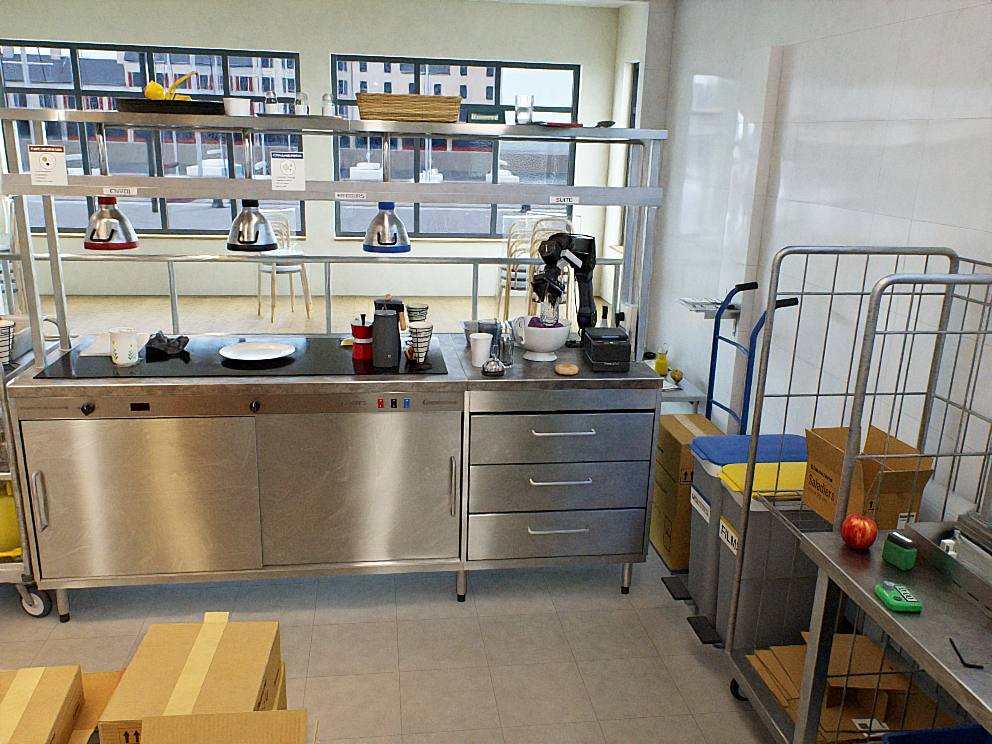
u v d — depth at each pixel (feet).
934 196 8.211
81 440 9.045
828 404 10.167
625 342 9.854
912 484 6.947
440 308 27.860
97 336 10.896
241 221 9.542
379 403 9.361
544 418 9.705
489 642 9.595
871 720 7.149
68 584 9.540
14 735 4.803
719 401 12.945
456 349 10.779
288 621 9.893
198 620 9.864
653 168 9.744
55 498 9.188
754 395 12.151
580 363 10.277
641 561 10.493
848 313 9.716
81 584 9.562
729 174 12.924
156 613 9.983
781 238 11.294
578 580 10.993
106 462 9.151
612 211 29.124
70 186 8.558
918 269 8.461
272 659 5.506
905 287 8.671
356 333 10.023
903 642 5.128
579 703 8.609
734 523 8.798
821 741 7.331
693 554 10.047
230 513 9.516
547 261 9.528
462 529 9.967
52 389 8.830
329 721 8.243
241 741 4.432
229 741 4.426
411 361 10.083
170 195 8.713
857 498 7.033
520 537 10.104
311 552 9.873
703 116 13.919
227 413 9.172
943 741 6.746
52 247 9.830
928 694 8.065
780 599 8.797
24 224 8.988
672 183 15.397
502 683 8.886
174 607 10.117
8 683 5.243
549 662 9.264
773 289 7.550
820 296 10.321
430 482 9.827
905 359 8.683
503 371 9.671
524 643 9.596
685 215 14.770
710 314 12.247
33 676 5.308
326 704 8.485
